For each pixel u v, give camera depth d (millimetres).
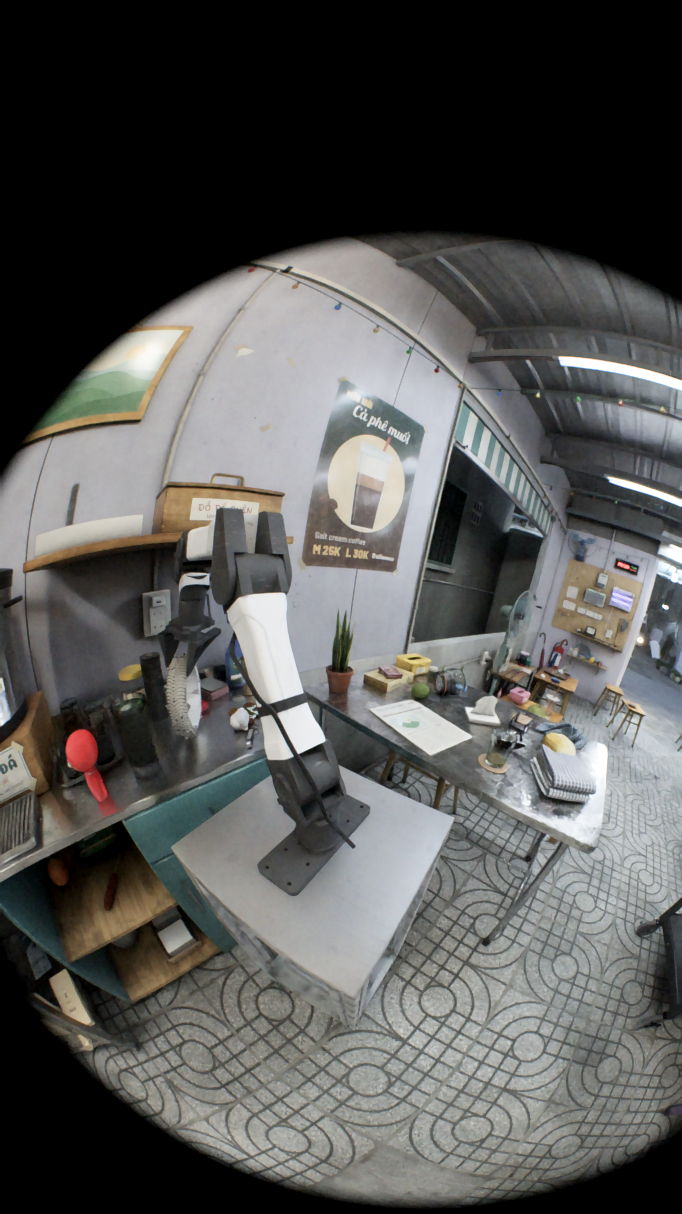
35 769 218
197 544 332
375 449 873
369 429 793
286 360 380
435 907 1116
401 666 1335
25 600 190
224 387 328
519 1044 589
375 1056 522
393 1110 334
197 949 611
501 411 1277
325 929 286
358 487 928
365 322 390
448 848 1426
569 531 3562
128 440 229
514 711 1225
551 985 813
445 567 3066
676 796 2229
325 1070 434
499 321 544
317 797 335
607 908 1163
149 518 428
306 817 338
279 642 315
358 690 1100
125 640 523
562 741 920
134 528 293
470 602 4054
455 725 1007
